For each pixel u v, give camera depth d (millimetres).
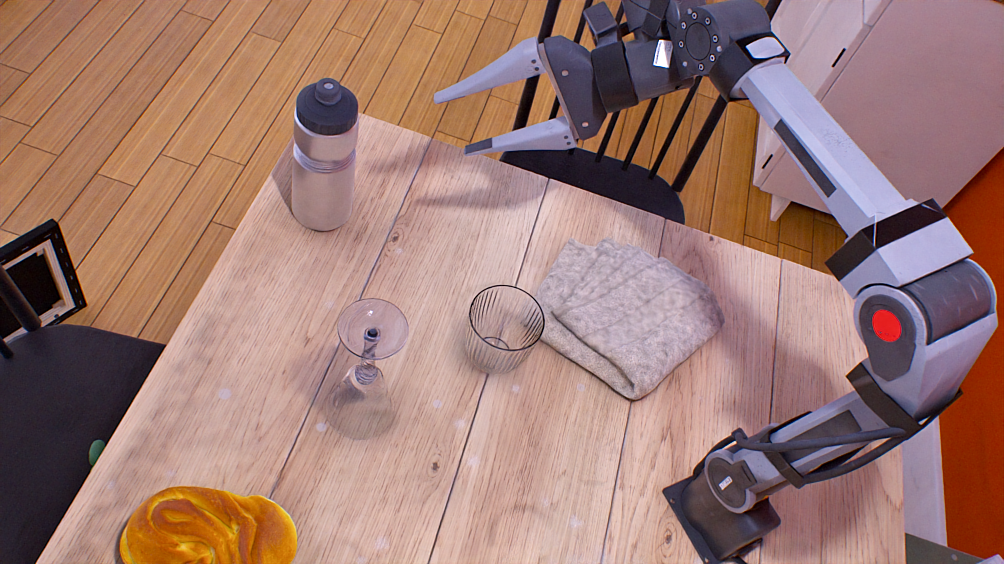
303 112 900
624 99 776
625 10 773
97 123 2020
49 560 777
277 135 2113
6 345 1180
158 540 758
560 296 1038
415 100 2281
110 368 1215
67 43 2142
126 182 1942
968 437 1737
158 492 794
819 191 644
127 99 2080
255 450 874
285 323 964
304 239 1034
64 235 1832
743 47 671
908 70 1852
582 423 970
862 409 664
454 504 885
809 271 1177
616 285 1052
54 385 1185
